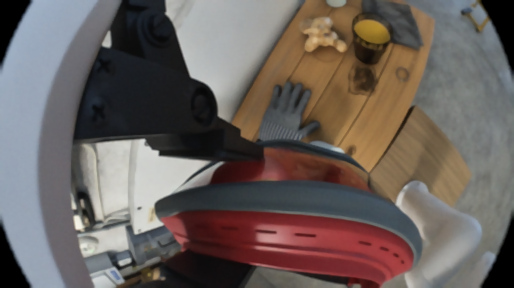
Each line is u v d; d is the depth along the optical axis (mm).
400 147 323
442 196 222
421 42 170
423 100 684
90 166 258
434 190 245
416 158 292
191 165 482
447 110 547
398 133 332
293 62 369
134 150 320
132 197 369
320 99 338
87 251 279
